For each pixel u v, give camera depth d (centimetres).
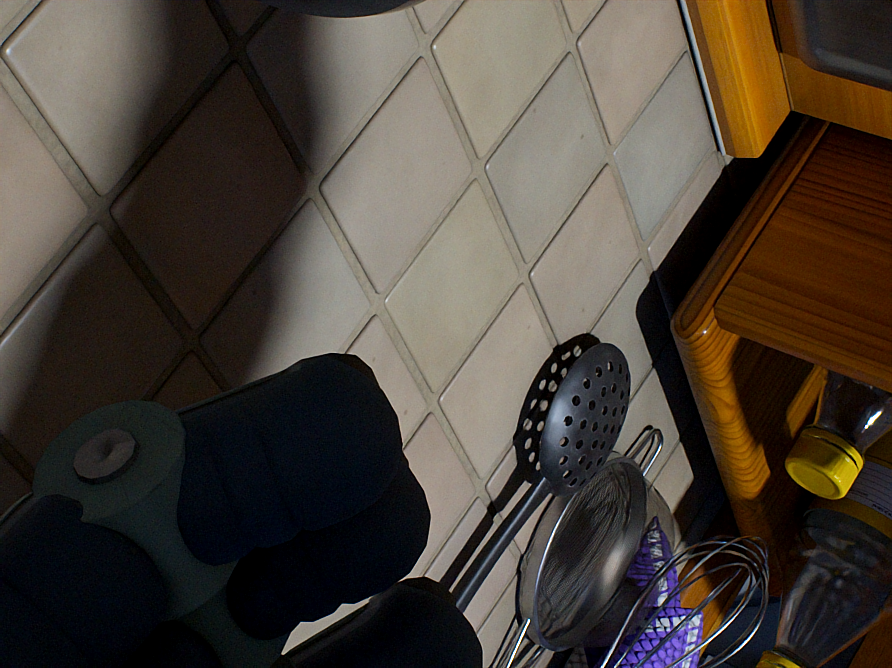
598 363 85.4
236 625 13.8
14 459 58.6
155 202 59.8
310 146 65.4
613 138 83.1
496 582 88.2
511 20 73.1
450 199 73.9
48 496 12.3
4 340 56.3
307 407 12.4
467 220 75.5
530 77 75.7
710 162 92.1
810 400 102.7
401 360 74.9
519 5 73.2
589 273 85.4
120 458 12.3
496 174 76.1
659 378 95.4
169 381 63.4
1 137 53.5
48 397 58.7
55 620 11.8
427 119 70.7
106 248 58.6
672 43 84.6
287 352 68.4
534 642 92.7
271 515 12.4
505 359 81.8
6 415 57.4
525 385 84.1
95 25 55.0
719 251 90.6
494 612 89.1
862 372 84.4
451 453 80.6
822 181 91.2
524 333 82.4
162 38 57.5
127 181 58.6
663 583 94.1
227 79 60.6
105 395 60.9
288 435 12.3
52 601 11.8
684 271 93.7
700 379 91.7
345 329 71.0
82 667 11.9
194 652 13.5
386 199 70.3
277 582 13.6
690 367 91.2
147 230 59.9
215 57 59.8
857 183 90.5
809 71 89.4
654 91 85.1
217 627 13.7
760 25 86.9
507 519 84.5
